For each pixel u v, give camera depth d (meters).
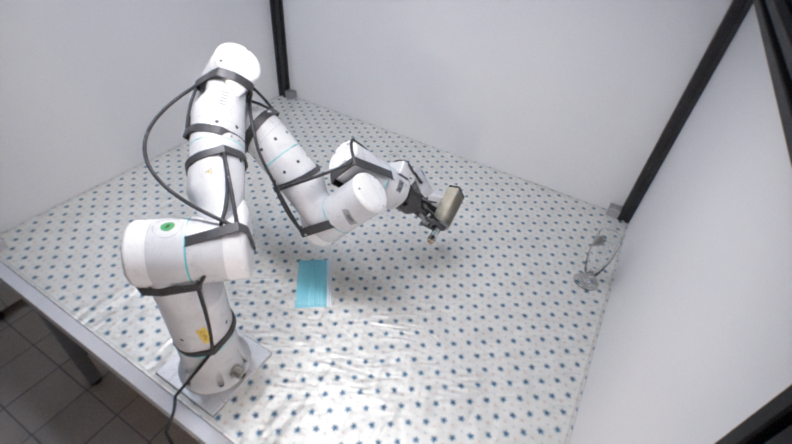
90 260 1.240
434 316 1.171
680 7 1.171
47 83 1.251
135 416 1.675
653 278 0.841
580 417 0.935
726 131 0.787
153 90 1.539
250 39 1.825
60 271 1.203
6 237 1.286
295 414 0.947
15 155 1.251
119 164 1.536
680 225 0.816
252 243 0.830
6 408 1.666
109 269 1.220
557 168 1.600
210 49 1.676
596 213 1.563
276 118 1.005
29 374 1.774
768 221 0.462
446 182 1.647
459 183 1.648
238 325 1.109
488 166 1.749
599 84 1.376
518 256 1.368
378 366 1.048
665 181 1.177
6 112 1.194
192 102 0.915
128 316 1.107
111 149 1.490
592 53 1.340
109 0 1.307
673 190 1.020
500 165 1.718
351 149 0.987
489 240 1.416
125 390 1.750
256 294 1.187
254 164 1.654
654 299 0.768
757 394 0.347
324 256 1.313
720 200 0.649
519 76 1.493
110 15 1.325
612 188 1.532
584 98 1.421
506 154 1.679
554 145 1.559
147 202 1.447
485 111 1.629
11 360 1.815
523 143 1.618
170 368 0.997
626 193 1.516
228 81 0.877
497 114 1.610
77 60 1.295
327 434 0.920
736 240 0.524
